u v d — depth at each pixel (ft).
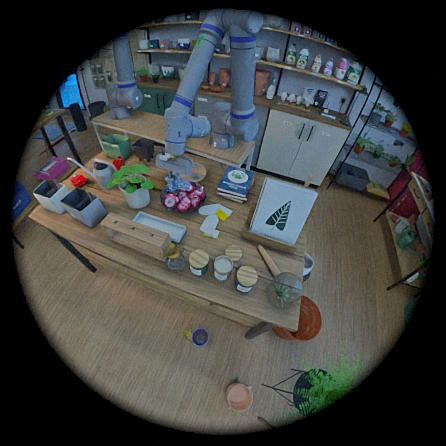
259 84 6.202
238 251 2.772
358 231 6.604
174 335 4.125
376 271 5.572
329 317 4.613
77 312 4.152
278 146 6.991
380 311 4.733
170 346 3.970
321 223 6.693
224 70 6.333
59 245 5.236
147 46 6.144
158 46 6.124
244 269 2.316
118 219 2.526
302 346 4.150
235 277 2.562
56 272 4.703
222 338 4.175
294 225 2.665
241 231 3.068
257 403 3.371
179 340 4.069
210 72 6.759
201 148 4.506
